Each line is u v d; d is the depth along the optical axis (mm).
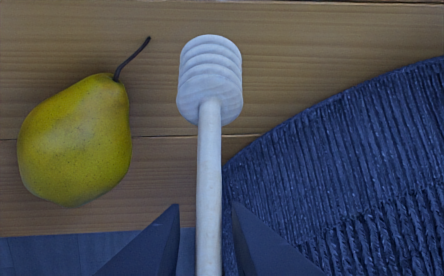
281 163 488
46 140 410
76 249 2112
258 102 484
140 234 168
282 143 494
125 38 419
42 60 423
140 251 161
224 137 508
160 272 157
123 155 432
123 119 429
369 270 423
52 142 410
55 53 420
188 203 568
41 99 448
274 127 508
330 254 441
